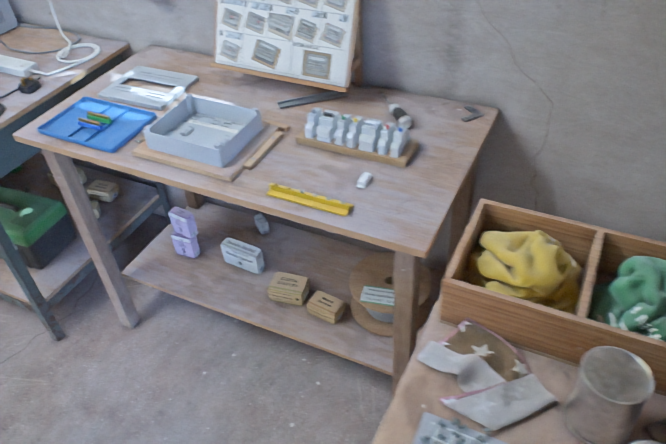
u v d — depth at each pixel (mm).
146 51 2000
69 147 1584
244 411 1930
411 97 1679
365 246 2209
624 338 971
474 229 1193
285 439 1850
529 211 1203
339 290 2031
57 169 1731
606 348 936
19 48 2096
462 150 1475
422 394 1039
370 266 1941
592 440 942
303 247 2199
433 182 1386
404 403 1028
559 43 1438
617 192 1620
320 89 1743
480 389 1027
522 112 1594
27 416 1965
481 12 1474
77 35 2142
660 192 1564
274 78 1671
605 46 1397
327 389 1974
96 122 1612
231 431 1881
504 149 1689
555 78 1496
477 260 1153
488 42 1513
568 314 1004
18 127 1843
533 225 1213
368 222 1294
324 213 1325
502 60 1527
